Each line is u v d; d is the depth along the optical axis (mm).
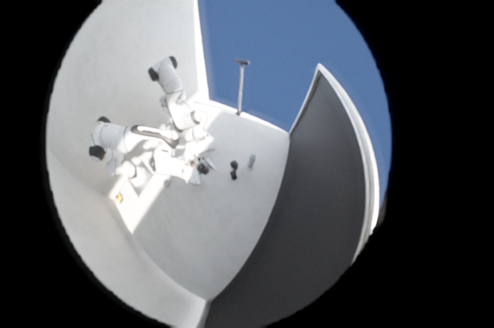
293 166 618
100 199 518
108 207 569
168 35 719
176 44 864
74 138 261
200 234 583
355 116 108
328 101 319
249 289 182
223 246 529
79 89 208
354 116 113
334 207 135
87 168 426
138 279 180
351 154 129
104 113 529
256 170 821
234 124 1107
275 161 847
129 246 425
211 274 401
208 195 741
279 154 879
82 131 343
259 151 914
